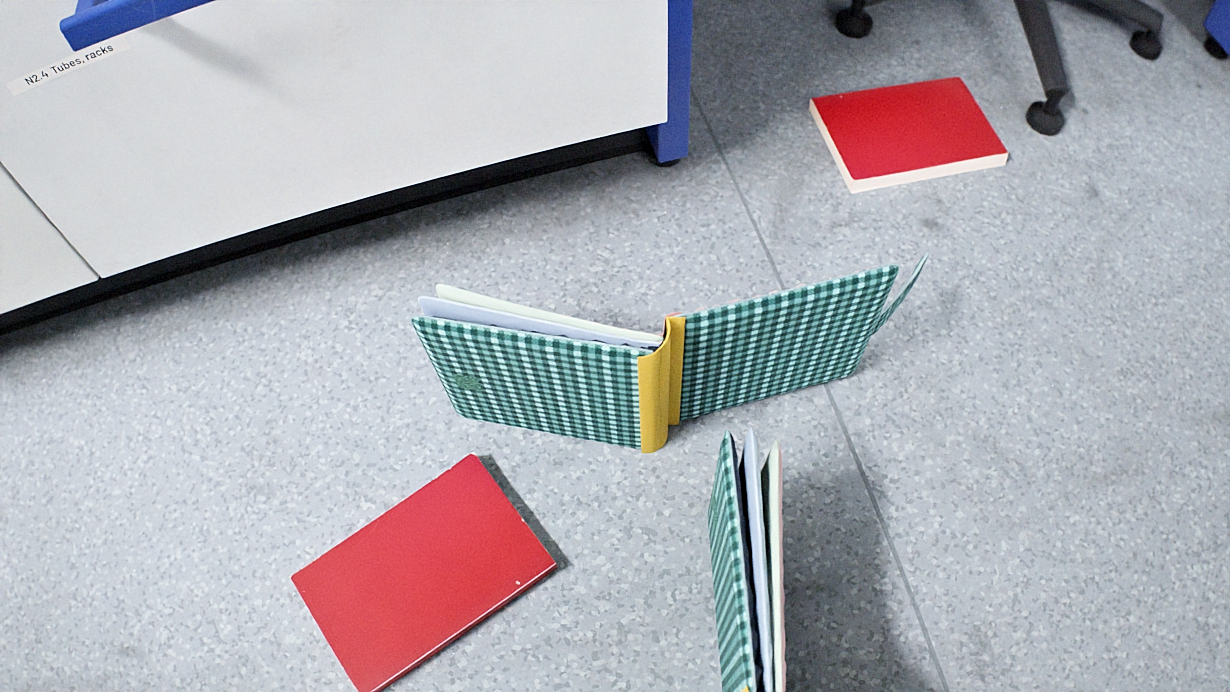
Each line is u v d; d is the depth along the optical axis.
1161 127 0.832
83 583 0.636
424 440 0.692
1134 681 0.560
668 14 0.637
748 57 0.891
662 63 0.634
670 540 0.643
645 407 0.601
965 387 0.692
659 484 0.665
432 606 0.608
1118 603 0.592
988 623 0.595
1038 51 0.807
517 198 0.809
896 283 0.745
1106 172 0.801
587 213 0.796
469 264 0.774
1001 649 0.584
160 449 0.696
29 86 0.468
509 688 0.593
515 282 0.762
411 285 0.766
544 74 0.612
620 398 0.592
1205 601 0.584
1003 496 0.643
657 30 0.604
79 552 0.650
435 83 0.590
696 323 0.550
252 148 0.587
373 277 0.773
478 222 0.797
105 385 0.730
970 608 0.602
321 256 0.788
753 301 0.550
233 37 0.500
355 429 0.699
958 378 0.696
